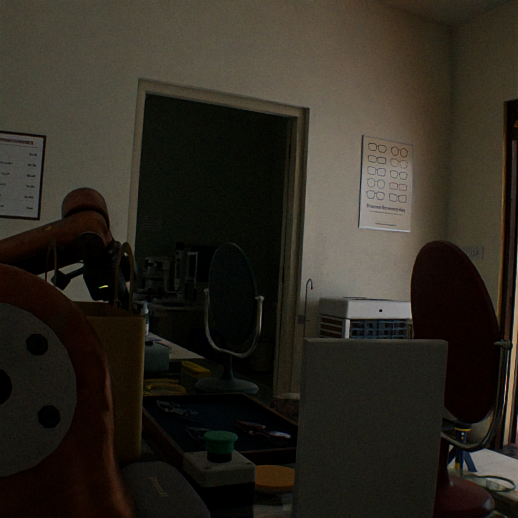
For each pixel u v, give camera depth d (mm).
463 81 4195
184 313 6403
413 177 4144
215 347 1284
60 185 3092
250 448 822
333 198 3846
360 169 3940
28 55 3001
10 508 137
